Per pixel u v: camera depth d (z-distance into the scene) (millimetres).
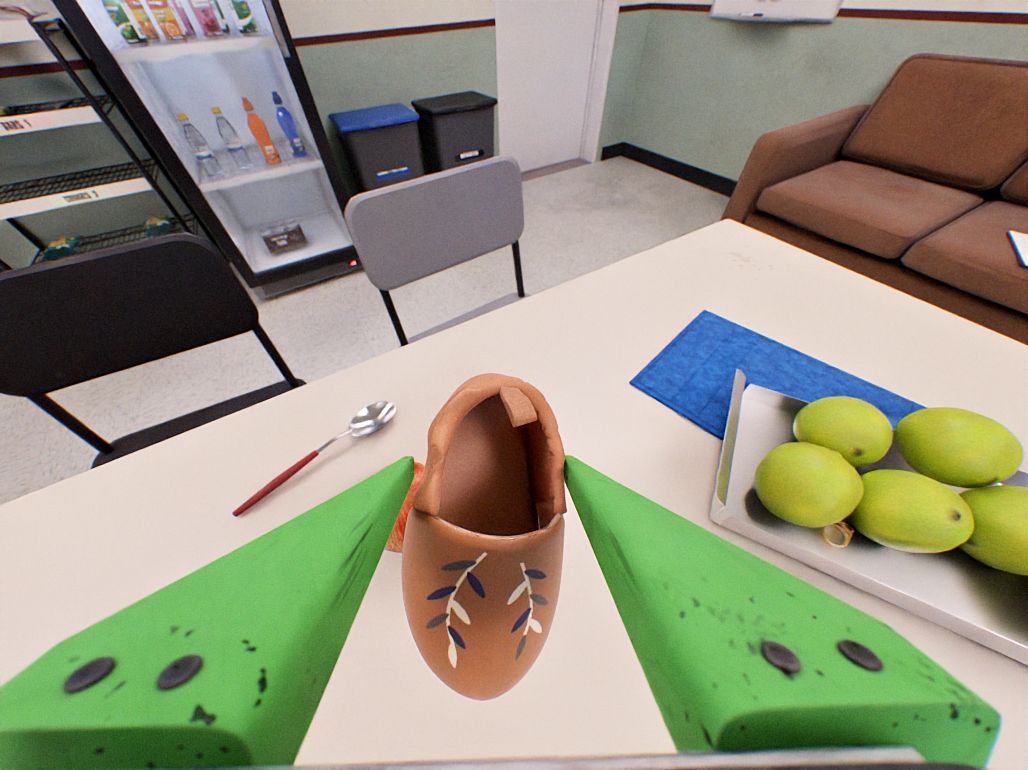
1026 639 255
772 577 64
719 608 56
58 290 559
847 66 1740
